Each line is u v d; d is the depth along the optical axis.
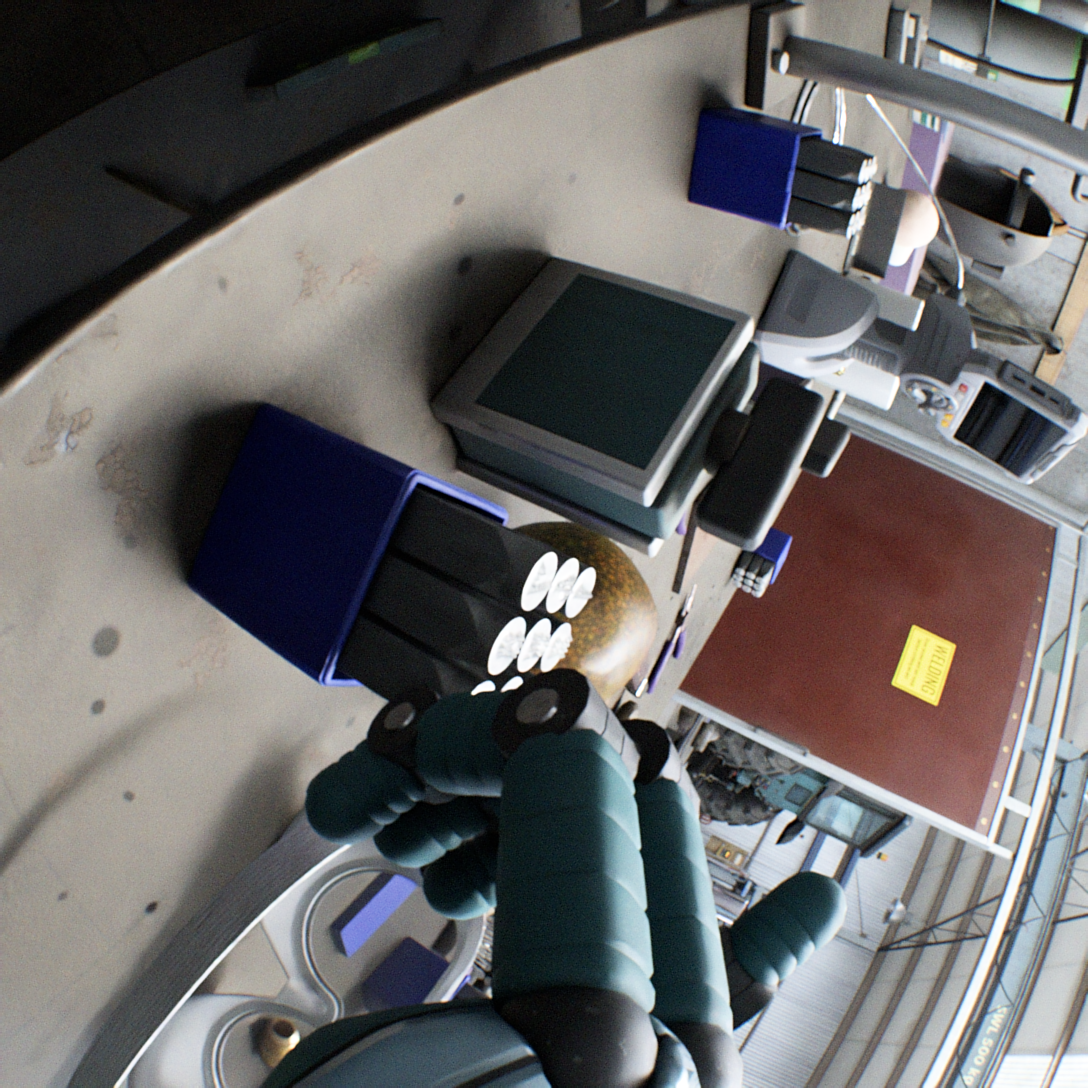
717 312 0.221
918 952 9.954
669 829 0.080
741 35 0.292
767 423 0.216
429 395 0.222
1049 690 11.125
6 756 0.130
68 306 0.117
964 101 0.276
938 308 0.501
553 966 0.053
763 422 0.216
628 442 0.203
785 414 0.216
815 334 0.521
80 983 0.170
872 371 0.815
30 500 0.118
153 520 0.149
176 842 0.196
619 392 0.212
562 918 0.057
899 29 0.557
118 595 0.147
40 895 0.148
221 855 0.220
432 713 0.091
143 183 0.620
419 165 0.171
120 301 0.118
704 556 0.669
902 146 0.514
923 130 1.166
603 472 0.201
